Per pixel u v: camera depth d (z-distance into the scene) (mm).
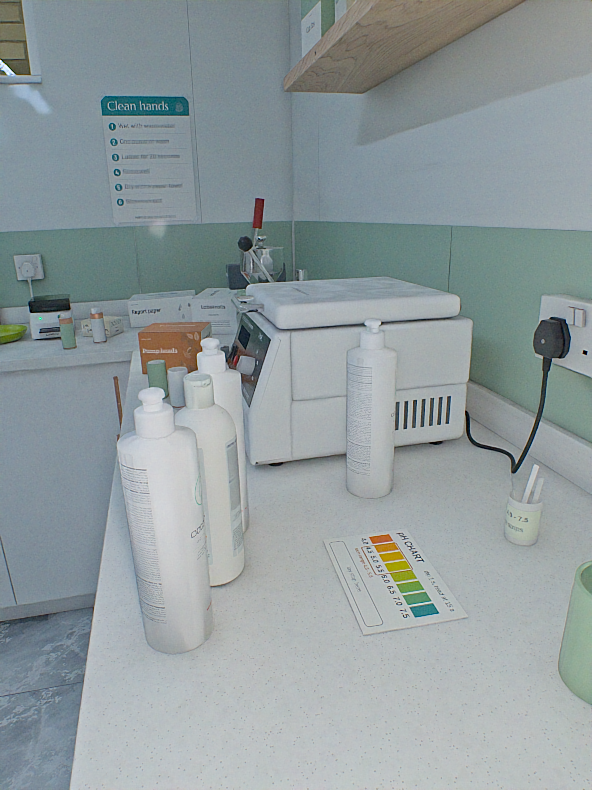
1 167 1801
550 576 535
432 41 895
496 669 427
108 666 441
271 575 551
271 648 457
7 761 1280
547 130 713
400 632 470
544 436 762
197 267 2057
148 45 1795
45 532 1627
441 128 975
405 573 545
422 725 382
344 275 1567
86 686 422
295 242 2081
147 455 393
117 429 1584
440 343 779
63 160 1841
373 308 740
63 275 1951
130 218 1946
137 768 356
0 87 1730
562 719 381
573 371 711
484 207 874
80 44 1747
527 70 736
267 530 631
